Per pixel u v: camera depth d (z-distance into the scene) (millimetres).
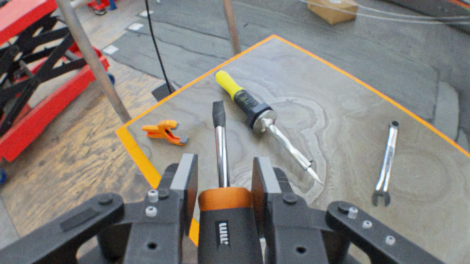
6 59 885
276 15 1752
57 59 1099
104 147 1152
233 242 107
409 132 419
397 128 418
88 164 1098
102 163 1095
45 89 1519
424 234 307
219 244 107
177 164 122
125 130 489
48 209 963
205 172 413
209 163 422
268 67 560
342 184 375
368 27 1600
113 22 1997
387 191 358
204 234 113
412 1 1728
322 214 88
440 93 1167
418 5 1715
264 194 94
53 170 1093
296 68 551
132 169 1063
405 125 430
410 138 411
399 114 447
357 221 75
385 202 344
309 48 1464
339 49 1442
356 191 365
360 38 1512
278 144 433
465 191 333
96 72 512
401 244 63
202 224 116
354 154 405
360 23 1637
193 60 1492
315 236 62
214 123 140
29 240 55
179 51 1569
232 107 495
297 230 64
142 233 59
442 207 326
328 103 480
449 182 349
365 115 454
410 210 333
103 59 1261
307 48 1465
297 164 406
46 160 1135
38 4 857
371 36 1529
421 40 1486
